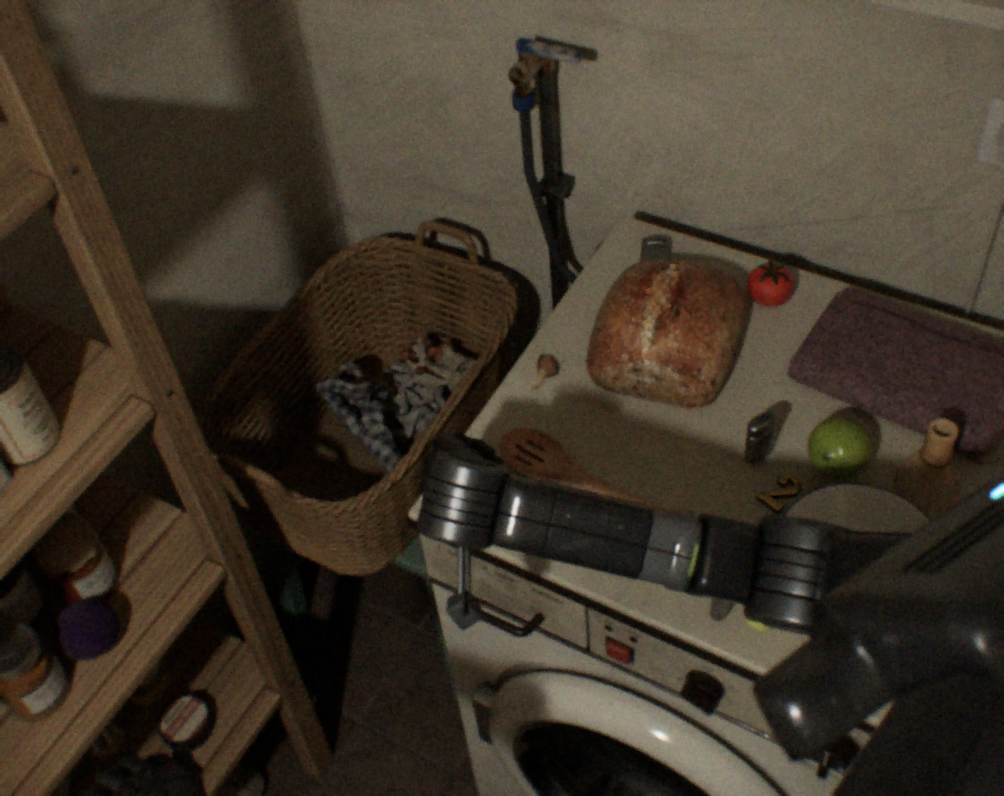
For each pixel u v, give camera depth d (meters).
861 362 1.374
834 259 1.620
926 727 0.585
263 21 1.772
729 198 1.642
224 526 1.526
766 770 1.355
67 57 1.470
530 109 1.579
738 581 0.996
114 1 1.507
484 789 1.872
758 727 1.265
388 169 1.973
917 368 1.362
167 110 1.653
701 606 1.224
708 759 1.324
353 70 1.854
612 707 1.359
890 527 1.245
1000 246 1.472
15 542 1.208
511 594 1.350
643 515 0.999
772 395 1.405
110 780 0.934
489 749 1.736
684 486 1.327
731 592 0.994
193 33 1.650
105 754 1.731
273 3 1.779
